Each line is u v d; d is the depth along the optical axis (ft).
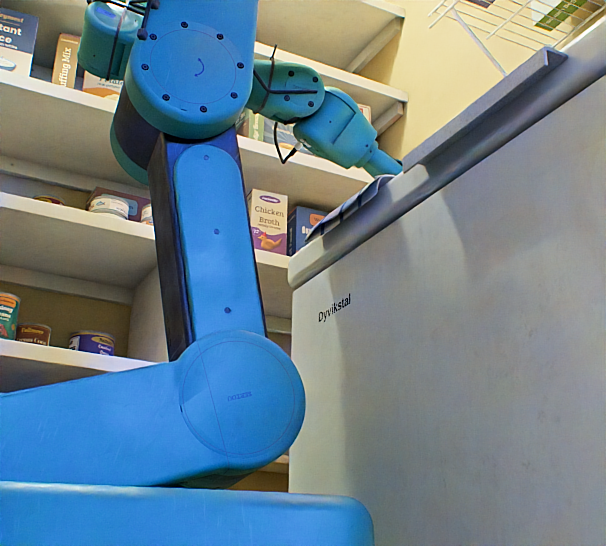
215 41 3.678
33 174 7.332
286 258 6.840
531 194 3.073
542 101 3.110
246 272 3.454
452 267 3.413
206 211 3.496
